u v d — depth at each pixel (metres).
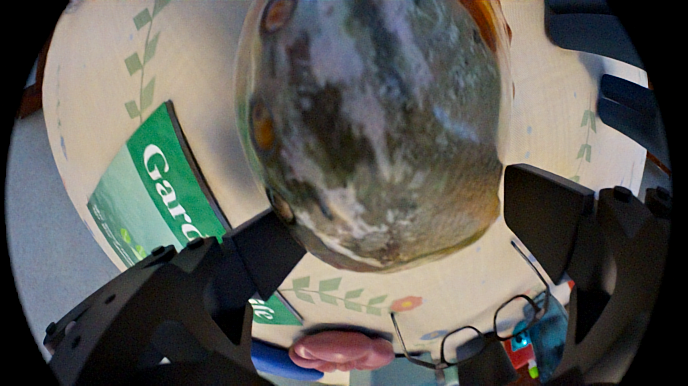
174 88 0.060
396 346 0.204
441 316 0.156
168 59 0.052
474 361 0.186
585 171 0.067
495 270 0.120
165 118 0.062
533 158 0.071
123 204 0.092
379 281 0.122
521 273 0.127
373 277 0.118
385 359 0.153
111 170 0.075
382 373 0.198
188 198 0.085
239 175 0.085
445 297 0.136
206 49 0.053
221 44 0.053
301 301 0.140
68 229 0.115
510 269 0.120
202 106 0.065
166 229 0.100
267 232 0.055
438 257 0.060
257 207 0.094
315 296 0.135
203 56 0.055
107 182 0.081
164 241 0.107
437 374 0.248
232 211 0.096
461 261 0.110
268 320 0.155
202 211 0.089
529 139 0.066
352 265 0.054
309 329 0.172
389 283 0.123
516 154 0.072
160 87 0.059
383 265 0.053
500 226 0.096
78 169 0.078
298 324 0.154
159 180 0.080
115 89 0.051
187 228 0.097
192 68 0.057
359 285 0.125
